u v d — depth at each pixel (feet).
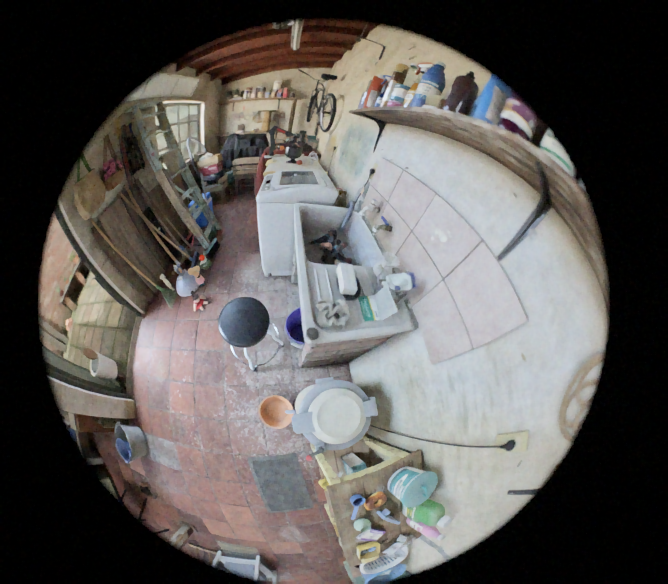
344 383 2.343
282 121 6.189
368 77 1.232
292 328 4.454
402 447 1.949
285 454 2.864
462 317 1.310
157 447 1.640
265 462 2.608
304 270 2.074
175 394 2.809
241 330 2.703
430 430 1.506
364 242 3.081
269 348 4.234
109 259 1.615
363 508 0.920
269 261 4.697
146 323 3.388
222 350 3.874
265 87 3.329
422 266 1.857
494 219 0.808
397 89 0.619
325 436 1.810
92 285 2.513
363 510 0.897
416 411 1.863
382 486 1.150
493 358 0.921
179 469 1.575
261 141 6.047
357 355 3.745
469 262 1.182
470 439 0.875
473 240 1.086
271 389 3.700
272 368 3.983
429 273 1.752
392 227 2.358
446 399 1.403
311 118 5.841
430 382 1.714
